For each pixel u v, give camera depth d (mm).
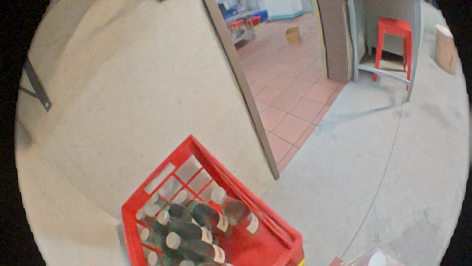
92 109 271
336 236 562
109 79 280
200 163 488
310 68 1448
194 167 519
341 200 652
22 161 99
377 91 949
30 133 145
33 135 154
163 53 343
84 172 288
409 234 376
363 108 917
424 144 550
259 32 2934
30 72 109
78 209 244
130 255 248
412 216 412
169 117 413
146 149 397
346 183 691
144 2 261
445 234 223
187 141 436
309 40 1907
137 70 318
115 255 270
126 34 268
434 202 359
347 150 797
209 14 366
